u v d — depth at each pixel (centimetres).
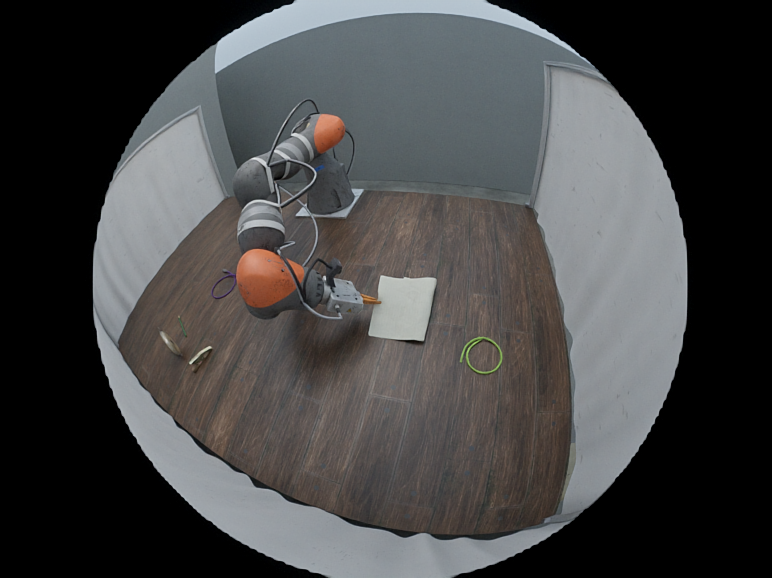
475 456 47.0
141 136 98.2
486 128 243.1
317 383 62.6
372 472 46.6
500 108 219.9
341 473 46.5
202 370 64.8
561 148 72.3
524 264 85.8
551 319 69.2
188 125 98.2
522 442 47.1
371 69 217.1
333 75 227.2
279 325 75.9
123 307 78.6
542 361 60.6
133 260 85.2
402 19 158.2
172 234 113.8
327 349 69.5
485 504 38.1
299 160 83.8
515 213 108.2
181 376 62.7
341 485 44.4
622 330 37.4
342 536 26.8
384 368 64.6
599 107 36.2
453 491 41.8
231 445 49.3
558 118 67.3
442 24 155.4
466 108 231.9
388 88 232.9
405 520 37.8
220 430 52.0
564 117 63.1
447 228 102.4
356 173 326.4
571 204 69.4
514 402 54.4
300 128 89.5
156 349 69.7
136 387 46.1
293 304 56.2
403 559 19.4
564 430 46.3
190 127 100.9
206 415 54.5
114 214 61.2
